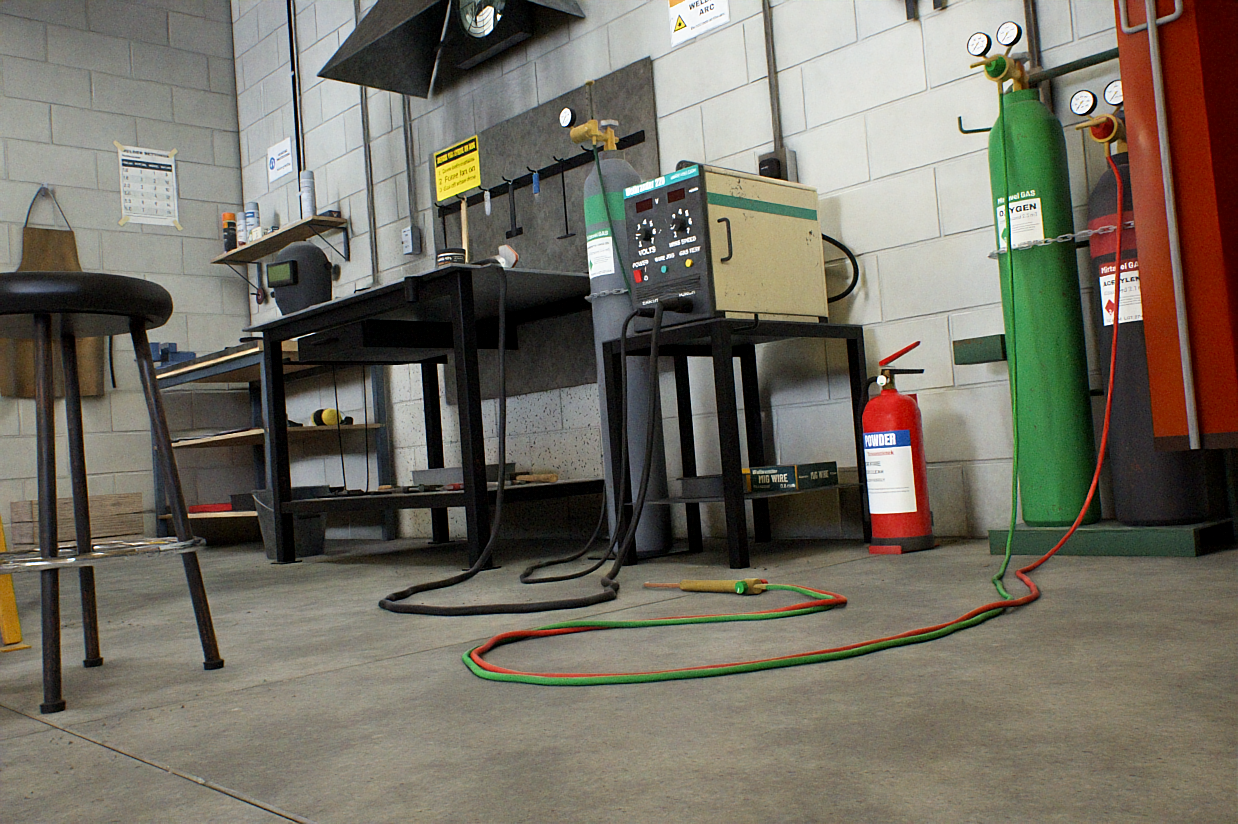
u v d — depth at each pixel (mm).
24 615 2810
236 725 1312
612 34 3811
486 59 4334
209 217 5782
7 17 5184
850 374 3024
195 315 5686
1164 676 1195
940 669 1318
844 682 1288
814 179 3211
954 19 2875
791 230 2965
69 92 5349
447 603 2363
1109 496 2617
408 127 4746
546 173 4054
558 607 2116
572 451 4019
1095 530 2312
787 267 2939
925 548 2667
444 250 3143
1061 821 783
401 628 2033
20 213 5149
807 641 1574
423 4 3756
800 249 2986
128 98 5543
